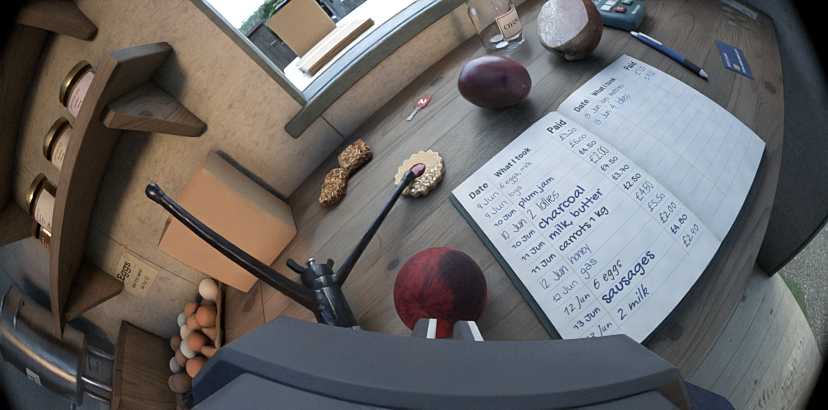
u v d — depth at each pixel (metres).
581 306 0.161
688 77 0.175
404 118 0.414
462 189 0.272
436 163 0.311
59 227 0.138
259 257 0.396
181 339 0.445
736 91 0.124
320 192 0.436
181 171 0.366
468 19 0.431
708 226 0.122
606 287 0.156
